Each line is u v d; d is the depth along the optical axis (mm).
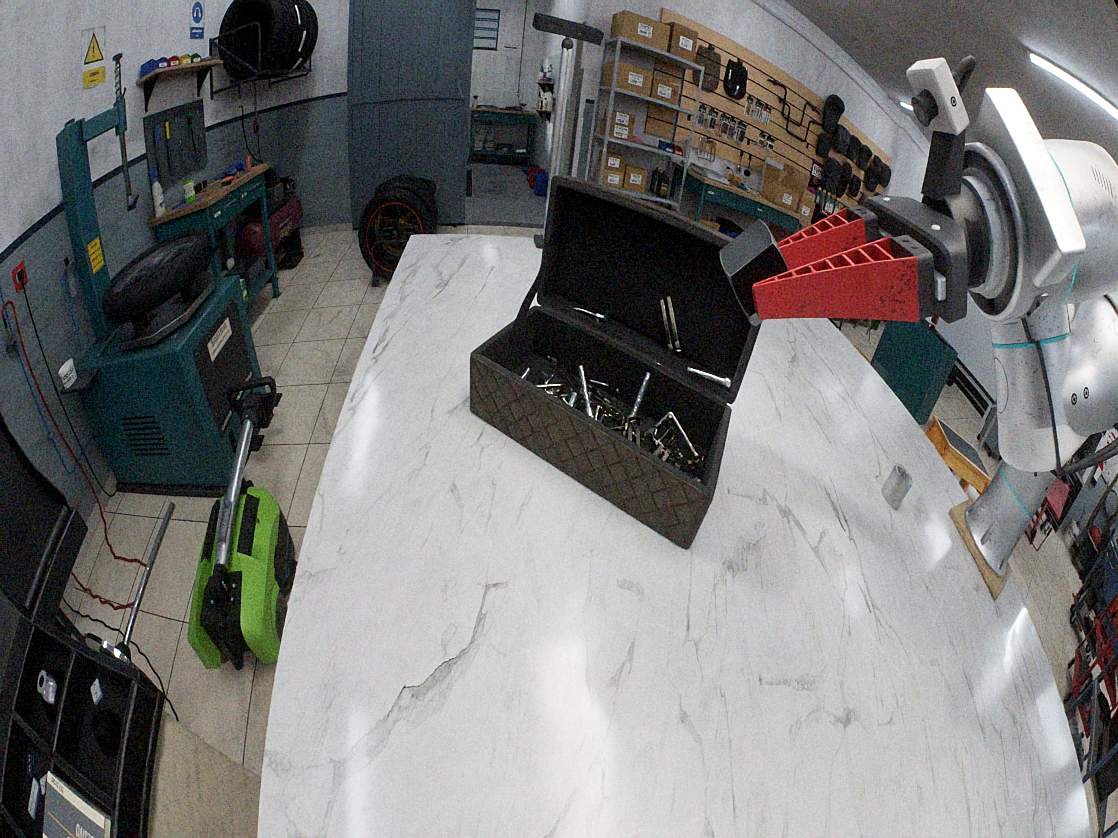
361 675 254
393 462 404
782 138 3738
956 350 2095
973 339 1884
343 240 3389
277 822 162
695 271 431
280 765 190
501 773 227
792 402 607
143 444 1067
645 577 352
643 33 2731
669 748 247
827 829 185
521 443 445
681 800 219
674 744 249
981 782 145
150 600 898
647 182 3960
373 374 501
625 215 451
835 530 413
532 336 544
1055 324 94
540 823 206
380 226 2889
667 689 280
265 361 1972
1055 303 74
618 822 209
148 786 161
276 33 1602
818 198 3996
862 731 238
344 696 240
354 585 303
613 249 477
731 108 3515
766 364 685
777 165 3673
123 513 1065
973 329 1872
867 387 731
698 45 3094
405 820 193
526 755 238
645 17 2643
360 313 2436
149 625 838
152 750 188
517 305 680
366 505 361
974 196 105
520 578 337
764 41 3058
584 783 228
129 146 949
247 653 945
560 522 384
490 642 293
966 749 183
